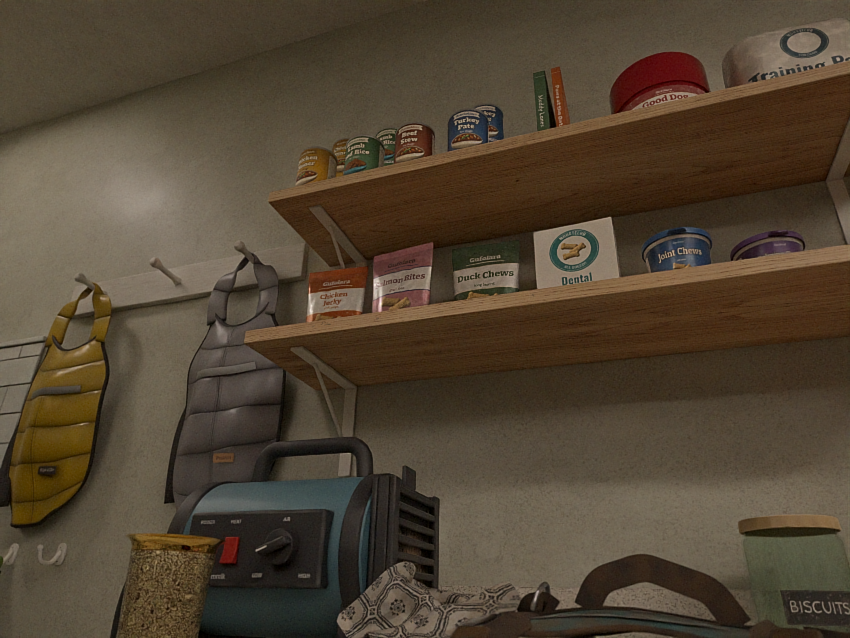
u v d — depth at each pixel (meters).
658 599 0.835
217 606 0.680
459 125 1.062
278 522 0.660
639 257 1.084
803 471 0.857
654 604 0.834
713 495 0.883
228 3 1.634
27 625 1.202
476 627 0.446
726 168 1.001
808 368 0.911
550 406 1.024
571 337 0.936
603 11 1.372
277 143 1.573
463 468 1.030
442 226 1.173
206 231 1.522
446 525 0.999
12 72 1.868
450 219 1.152
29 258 1.739
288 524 0.654
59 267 1.671
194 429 1.157
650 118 0.905
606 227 0.974
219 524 0.684
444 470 1.040
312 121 1.562
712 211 1.073
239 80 1.756
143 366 1.397
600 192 1.067
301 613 0.647
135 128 1.838
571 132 0.942
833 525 0.694
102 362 1.376
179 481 1.156
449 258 1.227
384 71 1.548
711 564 0.848
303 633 0.667
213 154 1.648
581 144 0.959
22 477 1.277
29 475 1.276
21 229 1.818
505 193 1.076
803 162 0.983
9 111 2.018
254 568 0.646
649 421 0.958
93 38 1.747
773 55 0.943
